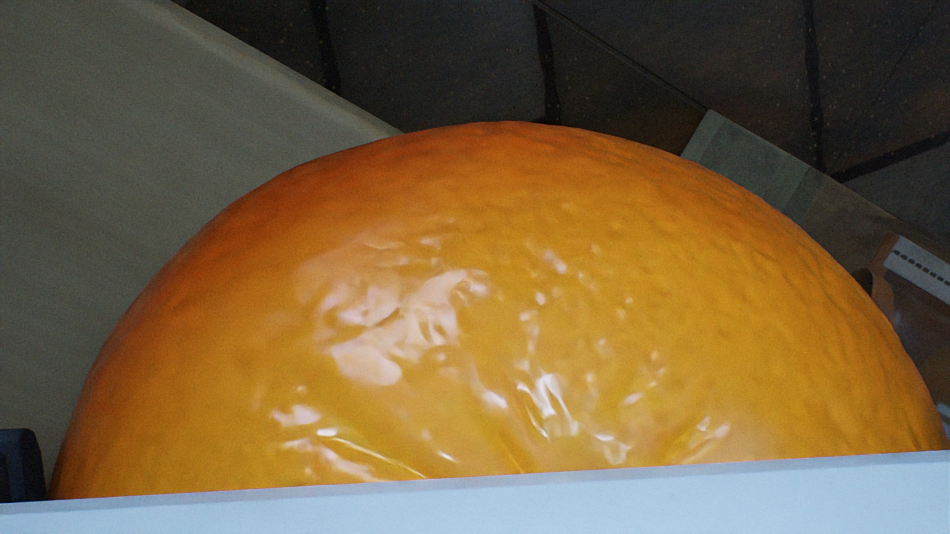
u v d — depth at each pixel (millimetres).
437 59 1367
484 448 141
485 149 156
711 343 147
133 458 145
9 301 344
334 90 1341
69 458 152
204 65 344
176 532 105
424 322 144
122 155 343
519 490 108
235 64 347
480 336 143
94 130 339
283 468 140
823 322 153
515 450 142
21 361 349
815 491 105
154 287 156
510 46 1389
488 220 149
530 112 1415
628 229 150
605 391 143
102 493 146
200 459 142
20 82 331
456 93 1383
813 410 148
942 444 159
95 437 149
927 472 107
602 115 1443
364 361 142
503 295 145
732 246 153
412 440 140
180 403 145
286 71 363
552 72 1412
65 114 336
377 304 145
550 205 151
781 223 160
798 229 163
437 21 1357
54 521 108
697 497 105
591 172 155
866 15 1517
